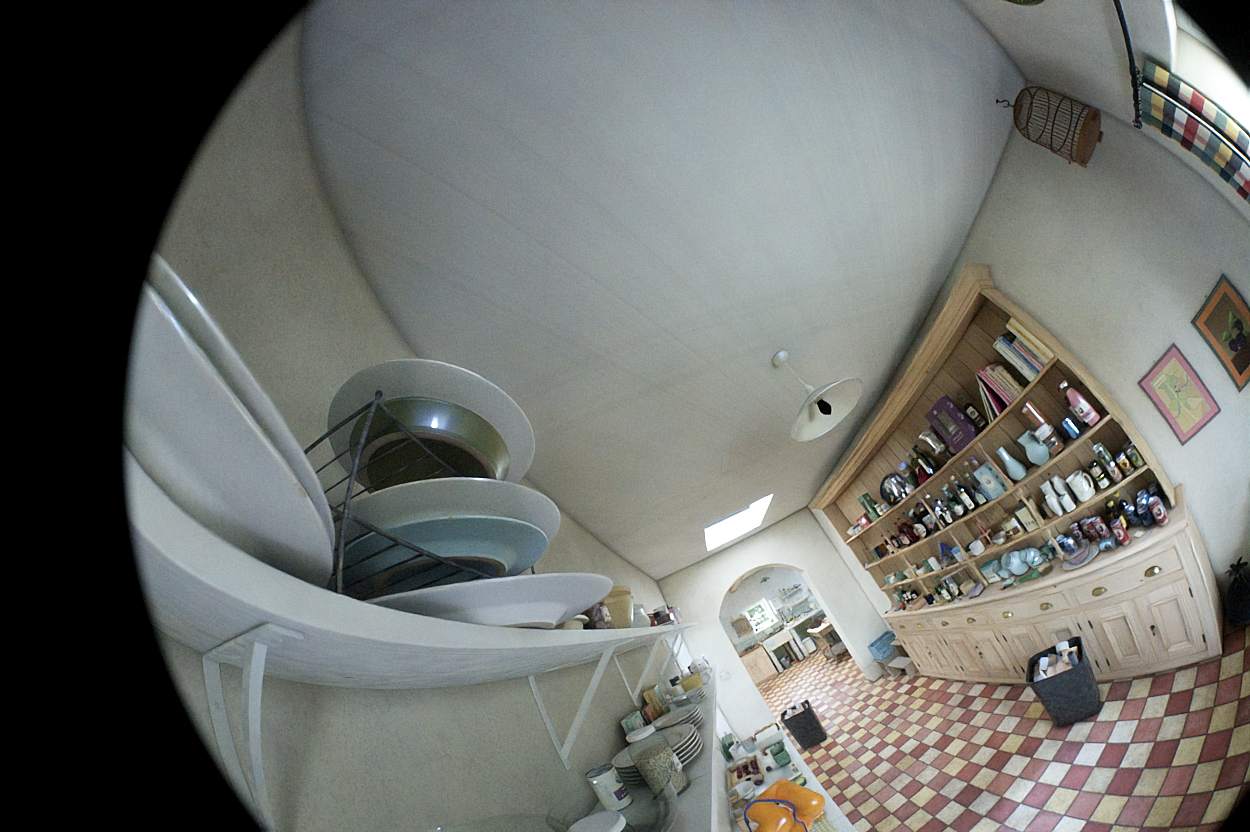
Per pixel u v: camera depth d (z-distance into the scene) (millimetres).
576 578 242
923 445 2171
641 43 265
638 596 2288
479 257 472
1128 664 519
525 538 315
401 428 216
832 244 962
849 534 3358
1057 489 1164
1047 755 559
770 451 2169
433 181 281
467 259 456
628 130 429
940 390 1858
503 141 313
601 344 860
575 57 239
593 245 616
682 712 873
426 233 349
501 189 391
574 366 865
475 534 254
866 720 2283
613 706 824
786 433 2063
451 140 242
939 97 515
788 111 510
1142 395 650
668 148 503
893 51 365
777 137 569
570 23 166
